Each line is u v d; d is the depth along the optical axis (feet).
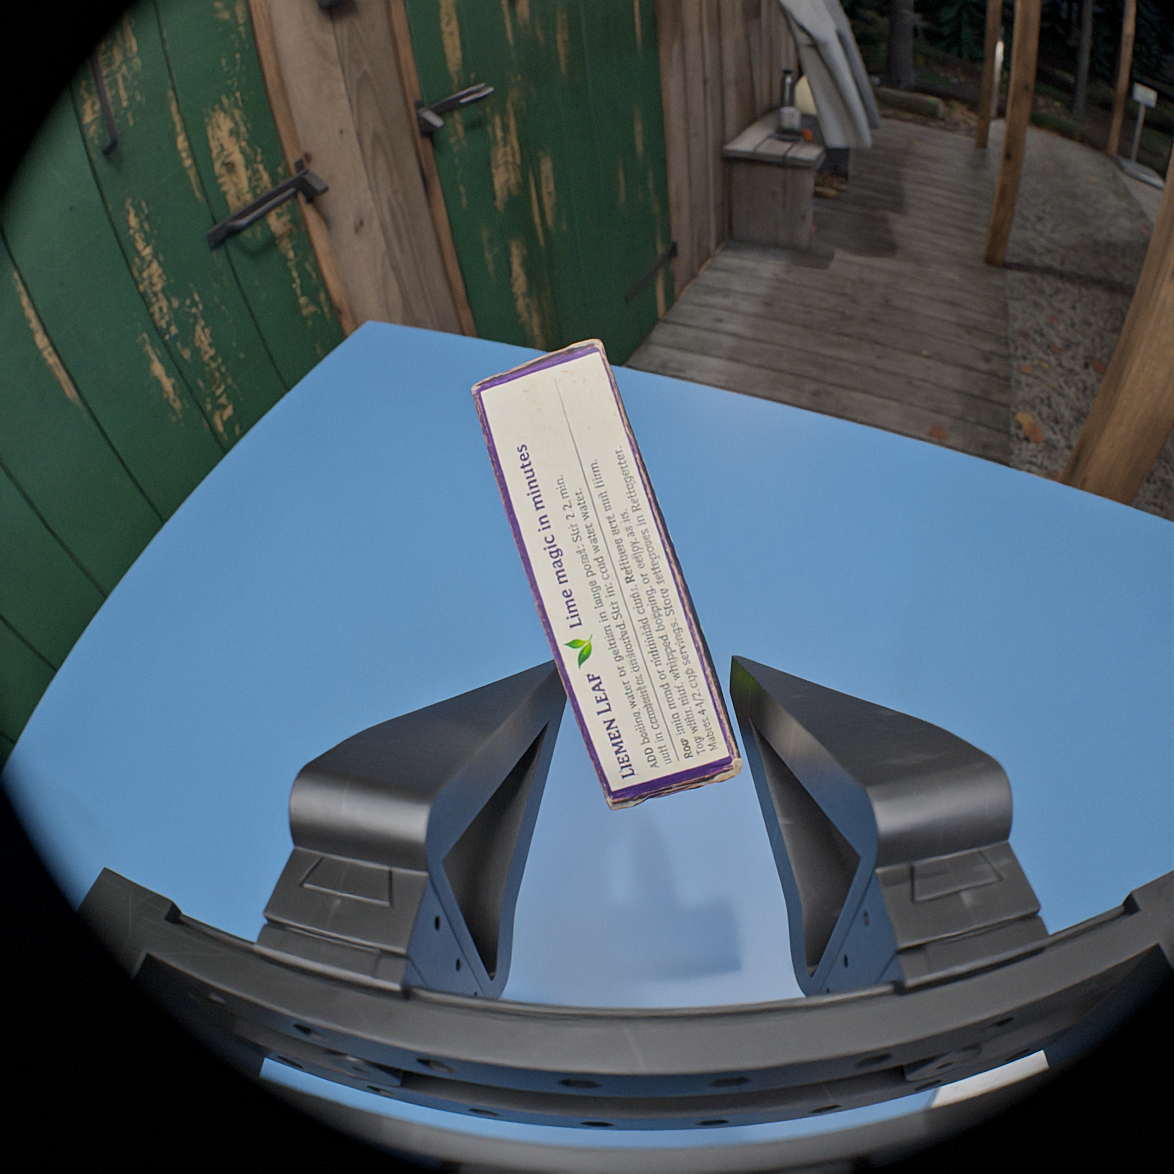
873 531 1.645
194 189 1.937
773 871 1.090
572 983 0.947
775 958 0.961
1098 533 1.562
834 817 0.249
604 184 5.095
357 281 3.107
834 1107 0.166
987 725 1.242
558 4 3.604
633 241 5.920
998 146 12.502
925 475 1.766
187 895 0.988
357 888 0.190
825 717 0.308
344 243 2.923
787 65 9.048
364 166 2.851
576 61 4.085
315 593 1.618
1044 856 1.004
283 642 1.509
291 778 1.244
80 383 1.707
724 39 6.394
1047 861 0.994
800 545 1.634
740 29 6.805
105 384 1.831
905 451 1.836
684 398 2.056
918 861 0.205
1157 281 1.604
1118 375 1.972
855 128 7.024
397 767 0.238
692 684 0.379
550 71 3.867
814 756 0.279
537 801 0.370
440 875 0.213
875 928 0.192
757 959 0.964
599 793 1.233
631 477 0.383
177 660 1.461
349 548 1.722
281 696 1.397
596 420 0.384
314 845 0.203
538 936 1.018
